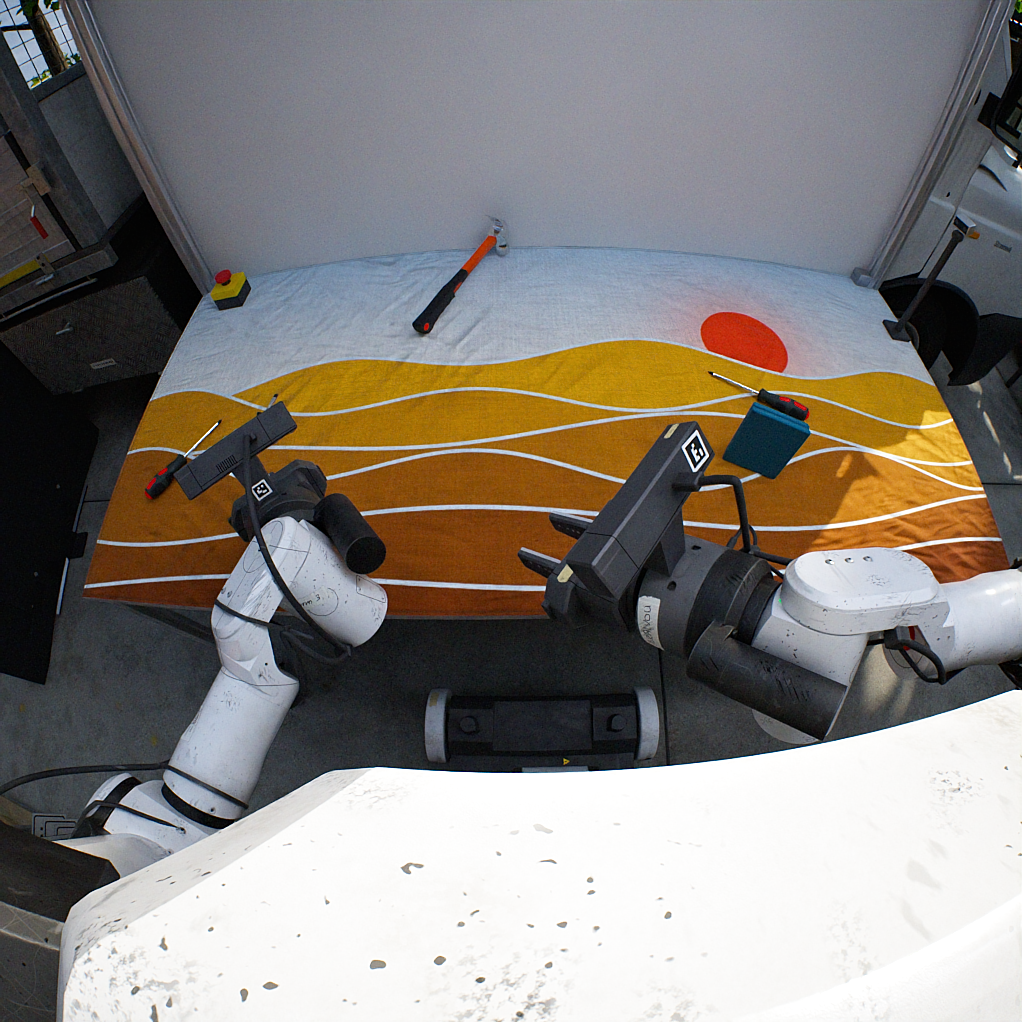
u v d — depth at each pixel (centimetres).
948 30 34.5
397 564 66.8
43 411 142.9
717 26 50.7
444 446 75.2
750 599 28.3
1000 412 173.6
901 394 78.4
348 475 73.7
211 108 61.9
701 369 81.0
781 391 78.5
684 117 68.5
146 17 40.7
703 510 68.6
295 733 128.1
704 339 84.5
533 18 53.6
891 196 73.0
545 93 66.8
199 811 27.4
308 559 35.0
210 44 50.0
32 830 86.6
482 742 107.6
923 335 125.2
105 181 82.3
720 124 68.6
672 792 7.1
